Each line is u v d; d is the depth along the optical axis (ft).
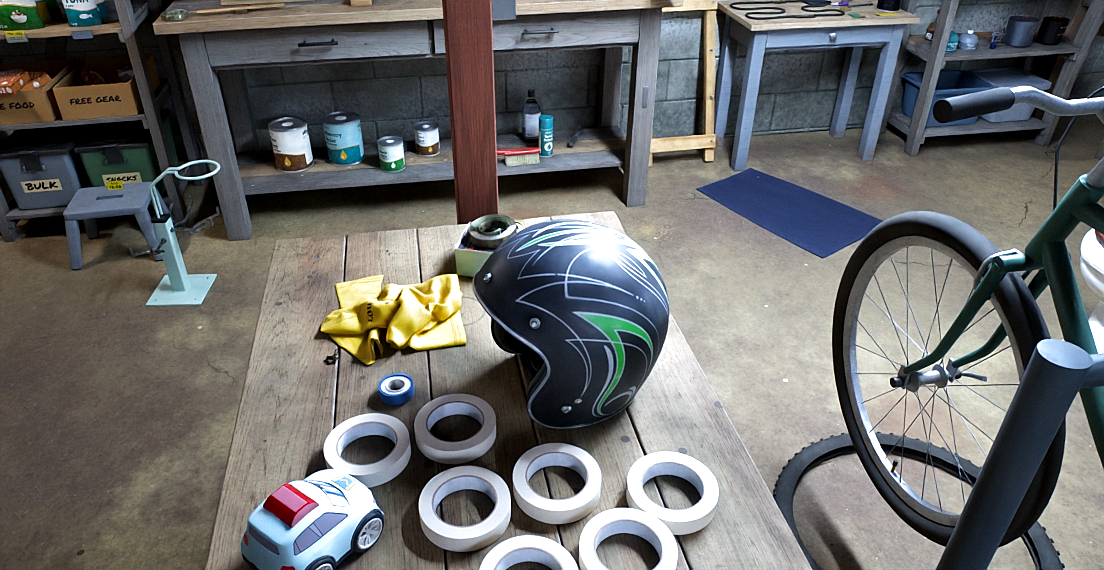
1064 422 3.945
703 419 3.586
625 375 3.344
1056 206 4.028
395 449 3.336
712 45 11.813
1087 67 13.571
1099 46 13.383
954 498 6.569
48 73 10.536
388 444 3.471
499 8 4.842
